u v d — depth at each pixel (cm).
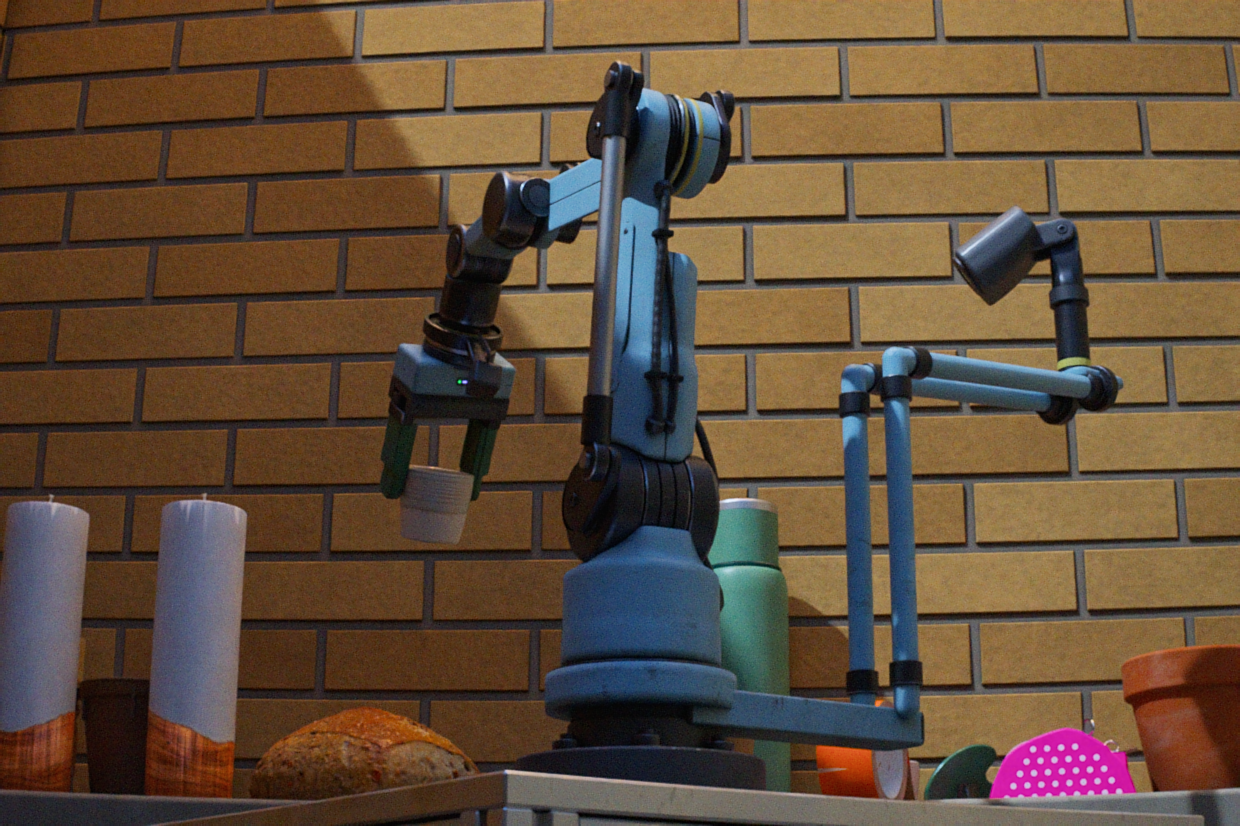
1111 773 158.4
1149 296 193.7
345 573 191.5
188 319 201.9
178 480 196.3
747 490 191.1
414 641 188.7
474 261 150.7
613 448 111.5
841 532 188.6
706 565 118.3
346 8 213.1
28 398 200.7
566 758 105.8
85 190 208.6
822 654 184.9
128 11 215.5
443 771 164.0
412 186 204.7
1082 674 181.9
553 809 78.9
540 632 187.9
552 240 143.8
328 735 163.8
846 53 205.8
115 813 151.1
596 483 112.3
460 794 80.7
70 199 208.4
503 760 184.2
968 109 202.1
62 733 159.4
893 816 90.2
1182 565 184.4
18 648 159.4
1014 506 187.8
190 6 214.9
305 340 200.1
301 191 205.7
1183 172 197.8
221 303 202.6
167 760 155.3
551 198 142.1
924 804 91.6
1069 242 148.8
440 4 212.1
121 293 203.8
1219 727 157.3
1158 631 182.6
